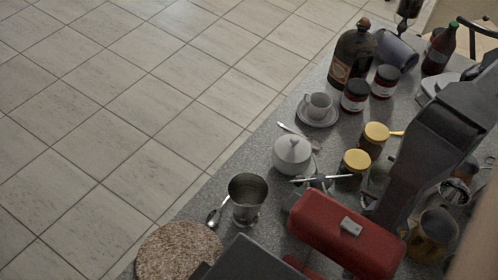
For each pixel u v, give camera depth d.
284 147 0.998
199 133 2.273
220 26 2.846
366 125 1.048
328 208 0.616
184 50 2.679
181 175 2.102
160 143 2.218
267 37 2.802
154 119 2.316
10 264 1.786
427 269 0.918
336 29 2.889
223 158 2.179
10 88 2.400
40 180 2.044
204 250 0.906
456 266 0.077
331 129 1.147
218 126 2.310
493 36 1.732
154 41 2.715
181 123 2.309
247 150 1.088
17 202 1.966
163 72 2.546
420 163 0.610
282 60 2.670
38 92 2.392
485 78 0.619
